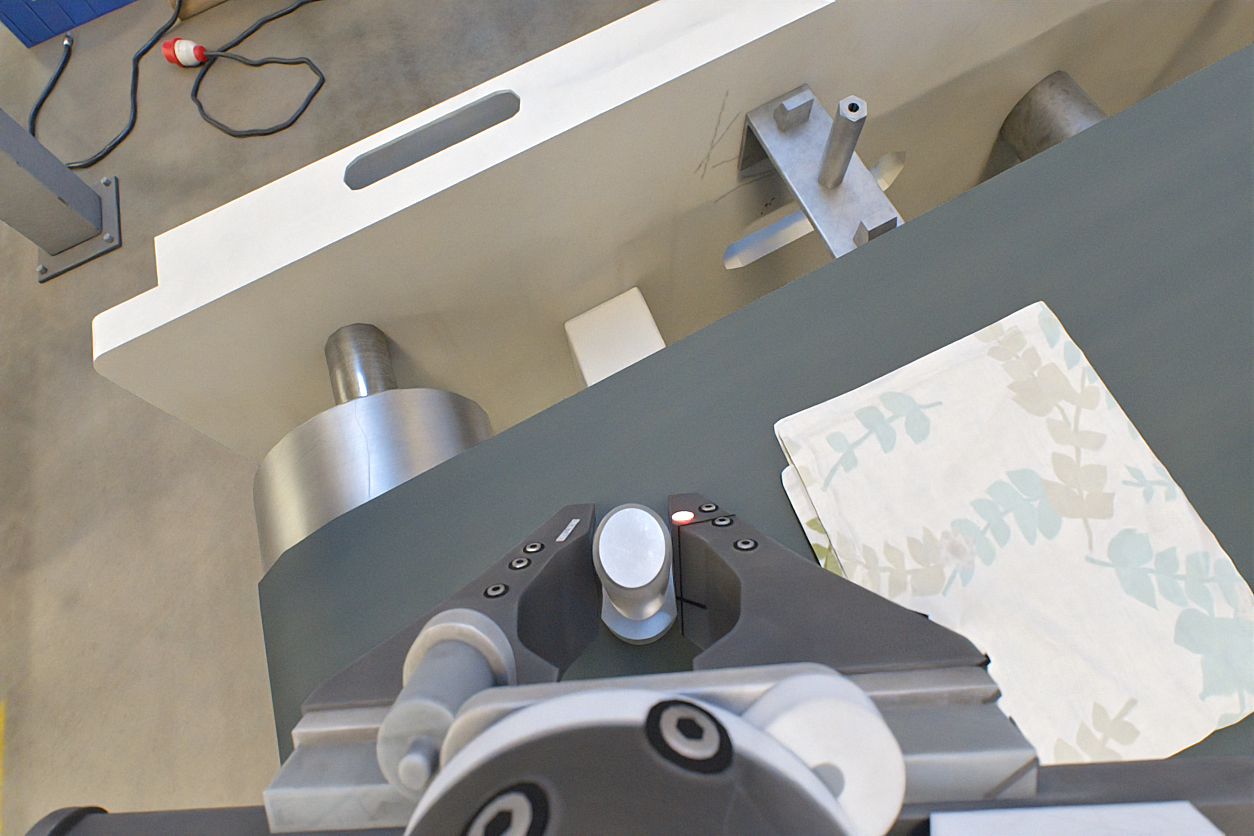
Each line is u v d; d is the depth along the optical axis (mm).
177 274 322
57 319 1369
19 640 1109
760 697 59
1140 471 183
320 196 331
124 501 1187
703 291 433
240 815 79
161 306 253
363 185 364
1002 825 63
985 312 212
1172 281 208
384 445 229
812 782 53
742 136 317
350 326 298
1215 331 201
